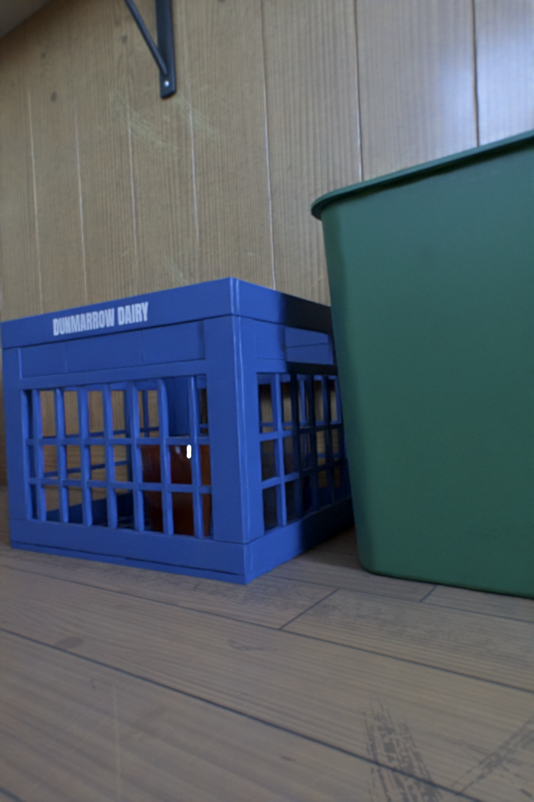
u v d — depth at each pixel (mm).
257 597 394
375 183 397
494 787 197
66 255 1005
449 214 376
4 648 332
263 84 748
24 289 1084
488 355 368
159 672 291
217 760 218
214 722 243
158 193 867
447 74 609
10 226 1104
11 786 210
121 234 919
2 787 210
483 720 236
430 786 198
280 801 194
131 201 903
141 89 882
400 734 229
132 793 202
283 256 737
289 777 206
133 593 417
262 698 260
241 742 228
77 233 985
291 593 399
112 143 925
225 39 783
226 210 791
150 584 436
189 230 832
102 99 935
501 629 324
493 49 582
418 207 387
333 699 257
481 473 376
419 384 396
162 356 462
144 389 743
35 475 597
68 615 379
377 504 422
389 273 403
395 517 414
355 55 671
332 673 281
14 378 566
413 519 406
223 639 327
